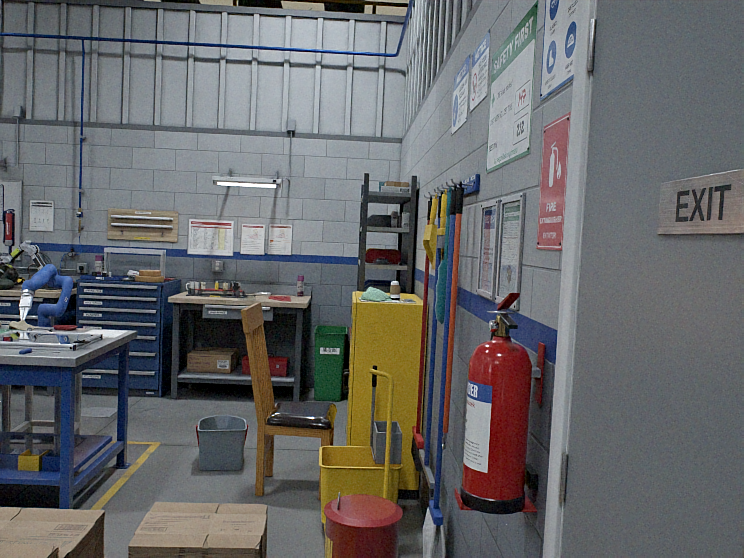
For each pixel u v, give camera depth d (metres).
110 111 6.293
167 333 5.976
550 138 1.574
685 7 0.863
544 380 1.545
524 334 1.733
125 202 6.321
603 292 1.100
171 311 6.081
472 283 2.483
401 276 5.400
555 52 1.563
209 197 6.348
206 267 6.388
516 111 1.916
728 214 0.740
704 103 0.806
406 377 3.759
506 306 1.539
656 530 0.879
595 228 1.149
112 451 3.887
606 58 1.131
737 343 0.717
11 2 6.197
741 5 0.735
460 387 2.637
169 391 6.088
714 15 0.791
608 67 1.120
